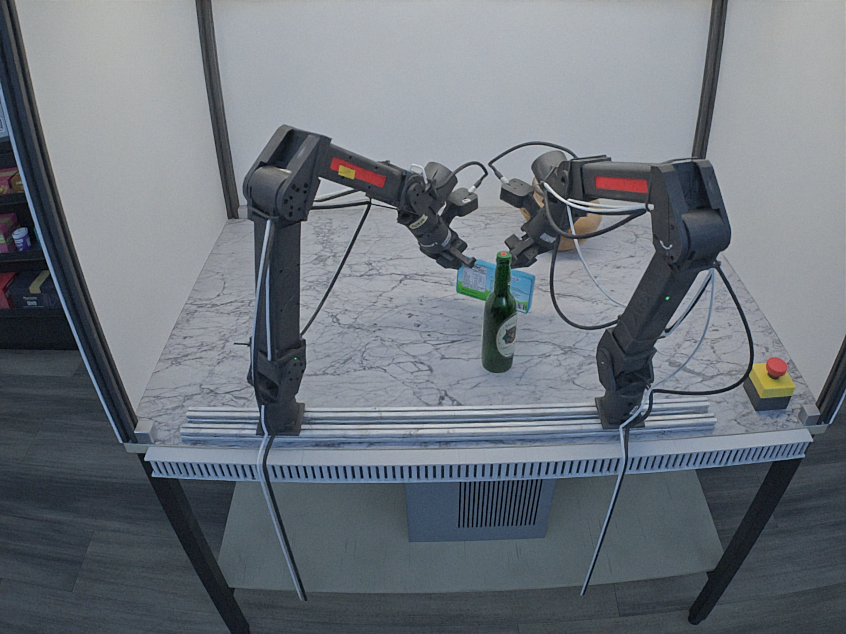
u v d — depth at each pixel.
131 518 1.748
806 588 1.495
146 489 1.841
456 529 1.420
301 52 1.381
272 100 1.450
